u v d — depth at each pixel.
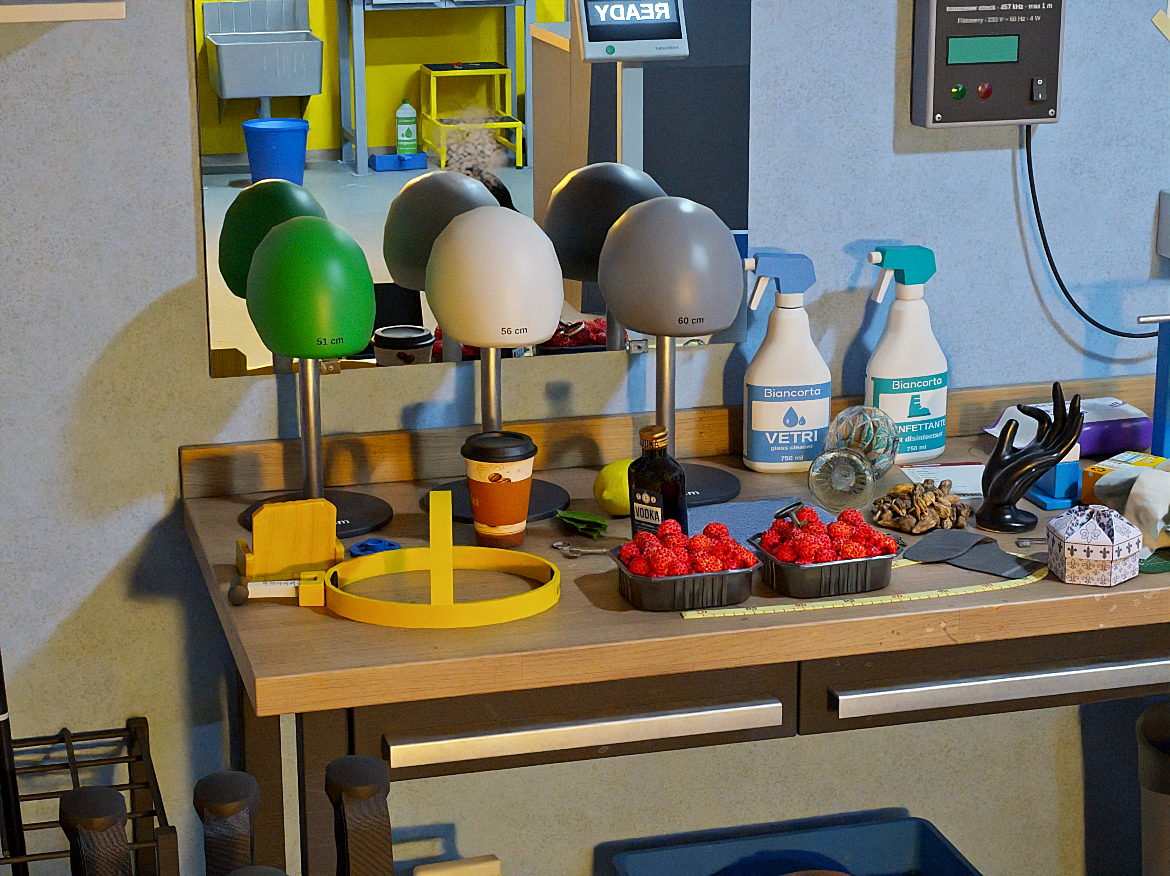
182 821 2.994
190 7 2.744
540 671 2.383
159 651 2.930
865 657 2.532
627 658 2.405
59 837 2.957
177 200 2.796
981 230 3.073
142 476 2.869
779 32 2.935
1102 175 3.098
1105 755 3.326
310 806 2.410
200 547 2.718
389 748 2.417
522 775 3.100
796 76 2.955
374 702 2.346
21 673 2.891
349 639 2.408
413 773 2.430
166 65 2.753
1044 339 3.137
